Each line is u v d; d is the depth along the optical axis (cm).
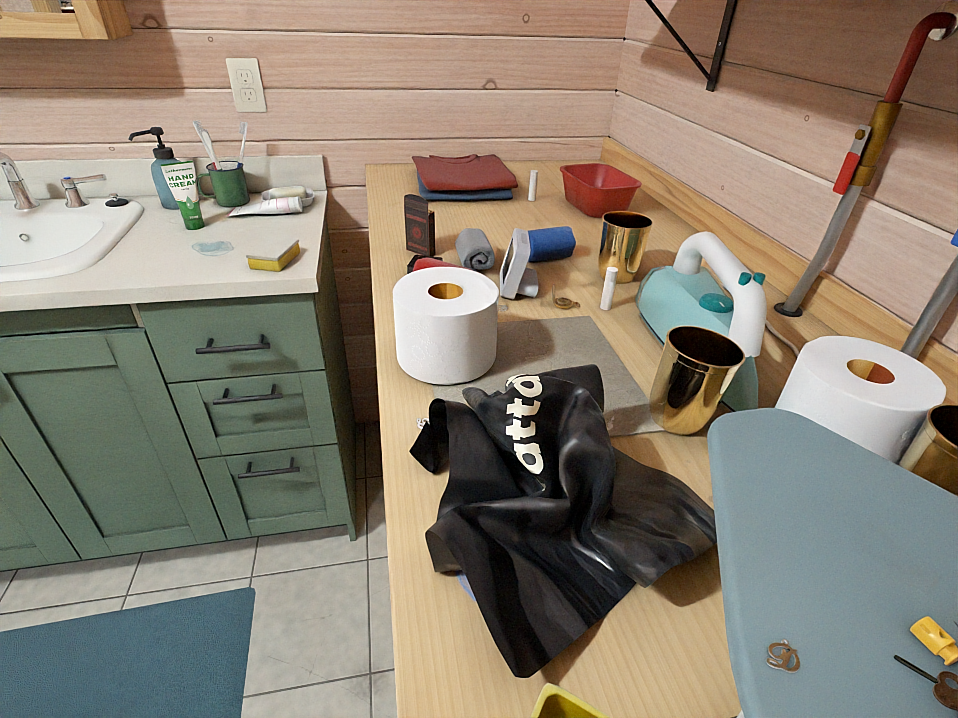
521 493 49.0
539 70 137.9
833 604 34.3
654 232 108.6
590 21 133.7
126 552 135.5
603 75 141.6
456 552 38.8
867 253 74.3
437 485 52.2
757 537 38.3
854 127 74.6
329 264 144.9
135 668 122.8
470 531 40.5
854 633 32.8
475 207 117.2
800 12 82.0
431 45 130.0
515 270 79.8
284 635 130.6
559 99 142.9
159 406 112.9
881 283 72.6
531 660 36.5
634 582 44.0
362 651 128.1
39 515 123.3
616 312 81.3
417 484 52.3
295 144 136.6
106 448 117.3
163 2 115.5
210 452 122.5
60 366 103.5
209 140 118.7
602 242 86.7
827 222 80.5
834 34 76.4
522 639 37.3
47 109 122.3
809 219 83.8
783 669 30.8
